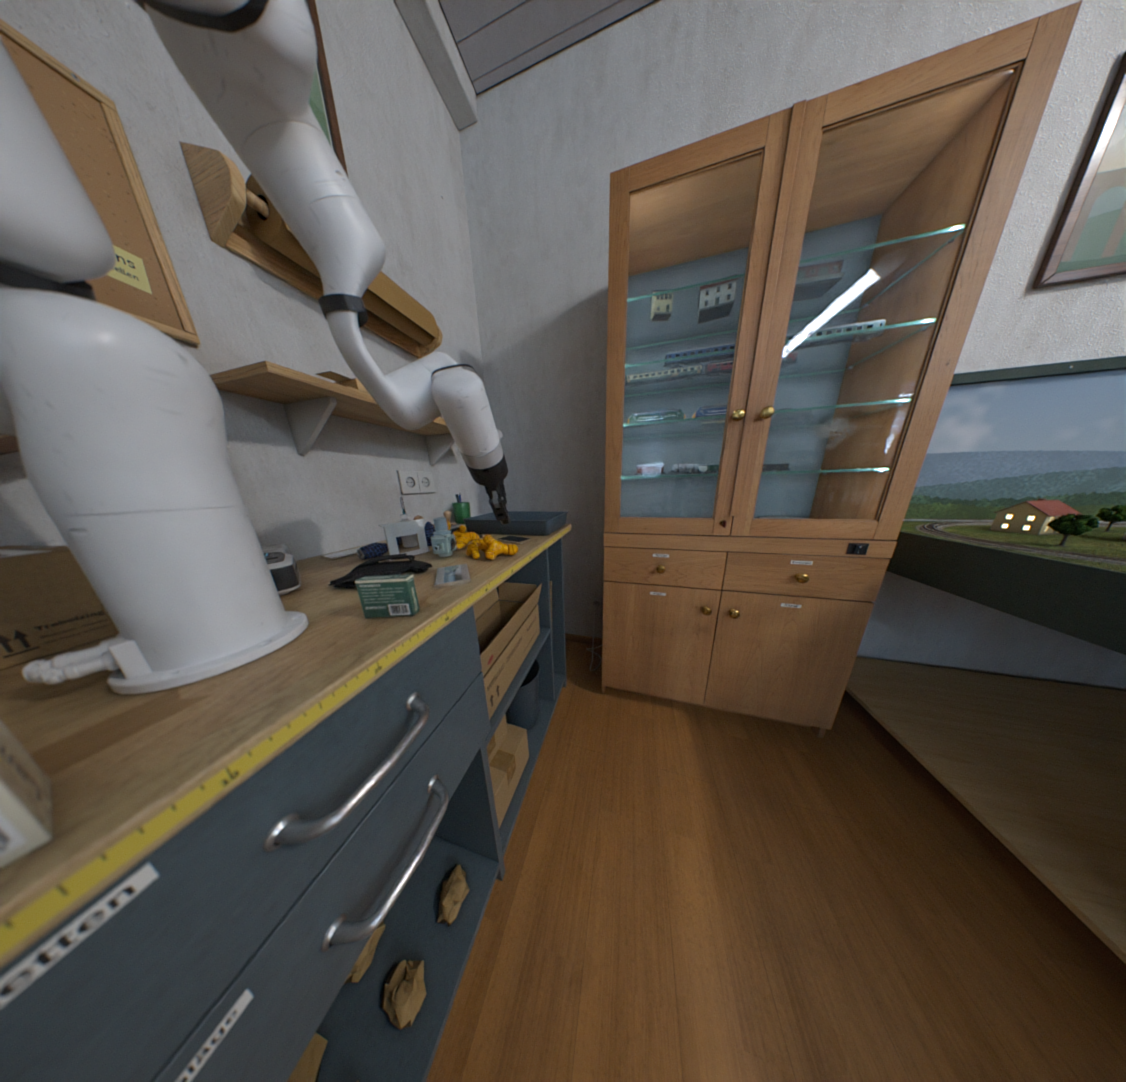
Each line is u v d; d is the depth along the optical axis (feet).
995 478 2.975
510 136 3.367
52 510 0.595
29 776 0.428
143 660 0.708
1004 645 3.376
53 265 0.564
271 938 0.648
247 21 0.558
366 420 2.390
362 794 0.725
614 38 2.880
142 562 0.659
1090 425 2.680
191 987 0.528
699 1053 1.452
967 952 1.735
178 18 0.567
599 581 4.759
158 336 0.645
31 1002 0.382
